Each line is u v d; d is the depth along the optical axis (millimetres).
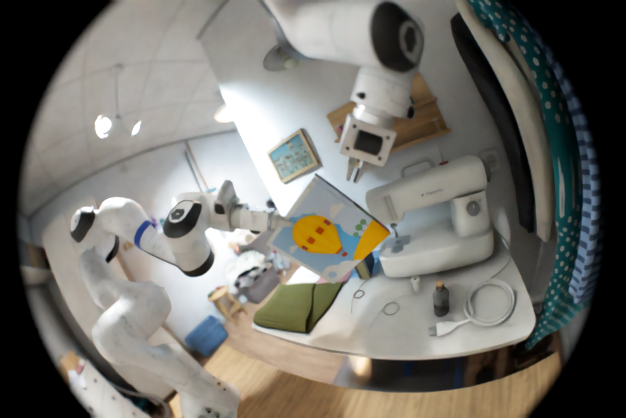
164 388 837
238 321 1990
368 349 348
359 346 369
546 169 138
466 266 391
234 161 2877
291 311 592
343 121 655
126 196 1439
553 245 298
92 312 607
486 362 424
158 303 287
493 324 196
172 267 1774
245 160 3069
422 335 305
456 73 361
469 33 158
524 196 255
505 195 436
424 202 425
